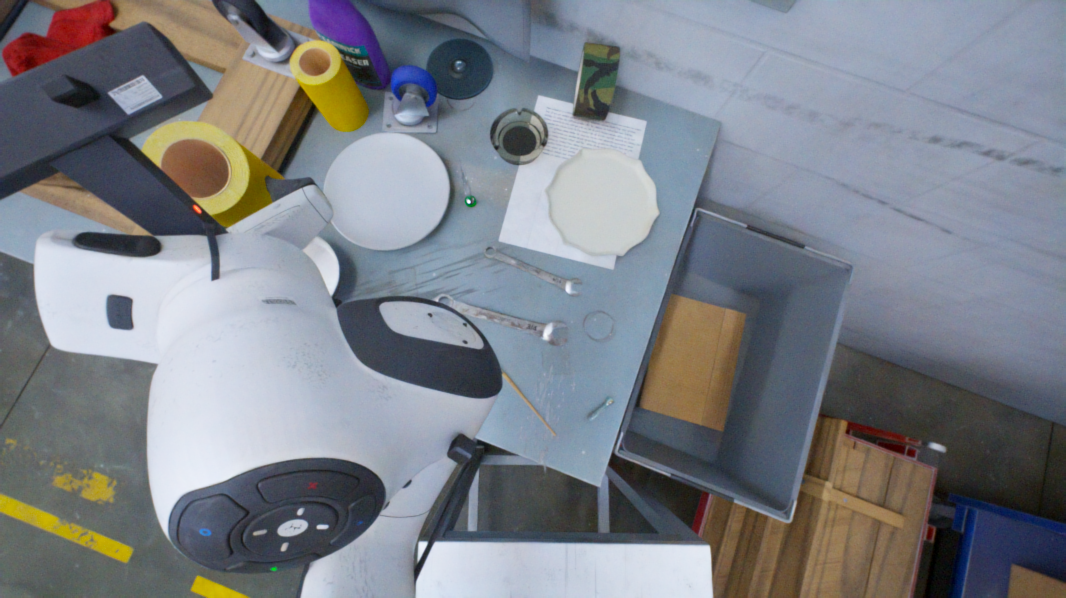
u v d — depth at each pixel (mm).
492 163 707
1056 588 1130
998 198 672
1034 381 1251
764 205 911
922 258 887
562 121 722
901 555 1201
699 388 1076
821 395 856
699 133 723
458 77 726
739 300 1149
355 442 153
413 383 198
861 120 627
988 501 1455
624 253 664
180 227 225
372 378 187
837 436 860
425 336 213
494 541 600
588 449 632
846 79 575
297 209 291
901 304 1103
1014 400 1448
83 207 651
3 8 720
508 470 1444
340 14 587
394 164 695
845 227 881
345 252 677
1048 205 652
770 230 995
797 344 960
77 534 1389
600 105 651
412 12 667
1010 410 1508
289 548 154
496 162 708
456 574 589
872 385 1515
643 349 659
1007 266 816
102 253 190
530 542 599
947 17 467
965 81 523
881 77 555
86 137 183
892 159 673
